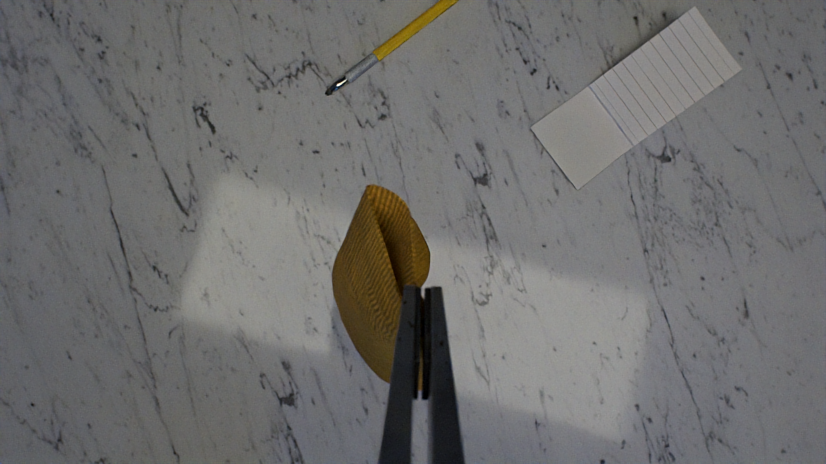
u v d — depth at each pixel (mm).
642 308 486
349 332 328
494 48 486
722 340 489
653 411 484
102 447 461
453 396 169
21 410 459
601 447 481
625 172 489
